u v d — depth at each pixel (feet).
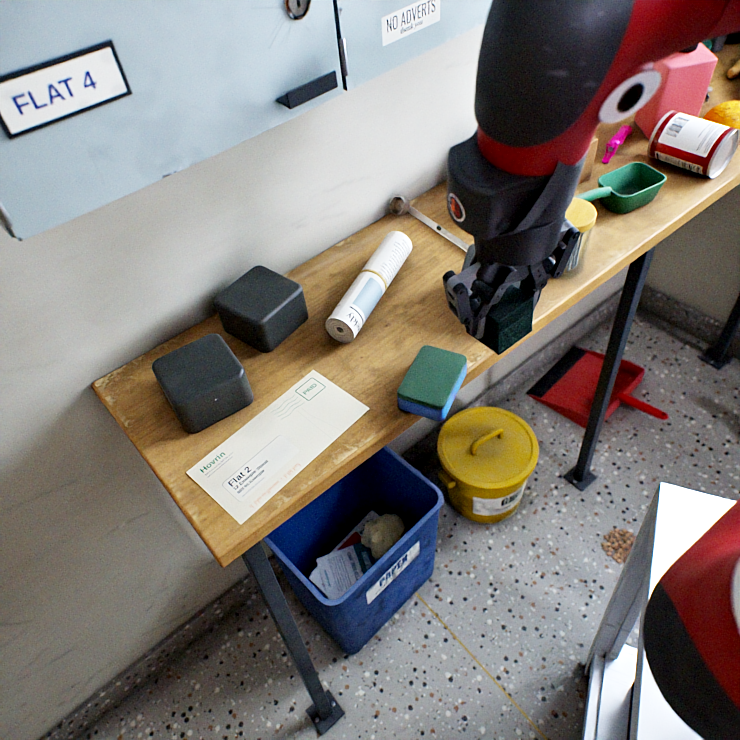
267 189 3.106
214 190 2.925
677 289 6.280
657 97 3.777
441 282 3.291
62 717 4.360
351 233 3.635
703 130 3.513
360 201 3.547
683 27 1.388
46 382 2.912
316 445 2.679
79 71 1.563
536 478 5.494
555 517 5.243
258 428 2.768
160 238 2.881
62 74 1.544
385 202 3.679
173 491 2.604
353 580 4.647
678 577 1.425
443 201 3.757
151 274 2.949
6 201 1.618
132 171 1.771
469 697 4.442
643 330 6.498
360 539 4.856
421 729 4.346
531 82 1.345
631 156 3.856
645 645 1.503
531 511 5.296
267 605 3.097
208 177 2.871
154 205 2.779
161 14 1.617
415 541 4.290
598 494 5.346
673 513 2.804
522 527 5.211
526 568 4.987
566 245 2.022
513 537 5.161
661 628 1.404
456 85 3.553
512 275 1.945
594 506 5.278
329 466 2.610
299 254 3.465
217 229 3.045
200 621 4.748
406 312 3.169
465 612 4.809
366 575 3.956
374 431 2.705
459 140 3.804
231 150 2.874
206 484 2.606
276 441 2.712
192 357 2.817
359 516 5.166
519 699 4.409
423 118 3.522
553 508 5.297
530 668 4.526
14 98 1.511
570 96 1.353
